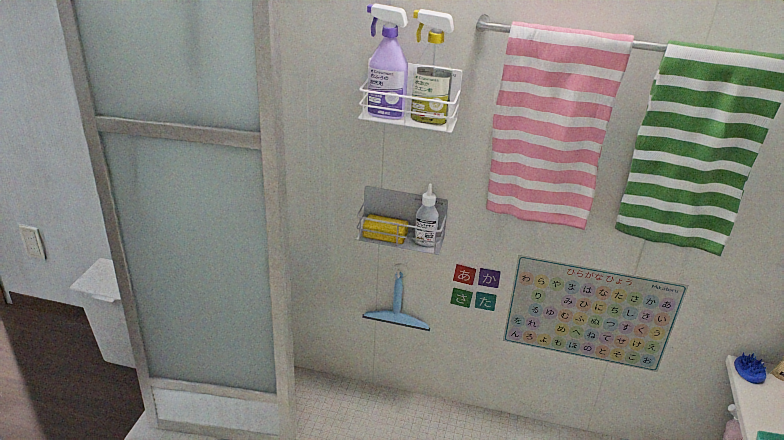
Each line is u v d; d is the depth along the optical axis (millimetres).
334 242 1891
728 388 1827
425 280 1884
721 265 1642
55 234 2152
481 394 2061
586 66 1412
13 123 1953
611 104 1438
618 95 1487
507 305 1861
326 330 2078
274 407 1854
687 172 1472
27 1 1730
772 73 1330
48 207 2097
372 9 1464
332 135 1714
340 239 1881
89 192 2023
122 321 2035
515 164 1566
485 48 1504
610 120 1521
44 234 2164
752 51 1328
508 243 1755
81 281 2018
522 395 2022
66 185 2030
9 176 2068
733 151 1435
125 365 2163
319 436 1968
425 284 1891
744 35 1363
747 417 1593
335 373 2168
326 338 2096
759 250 1598
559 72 1427
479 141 1625
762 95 1358
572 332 1854
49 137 1948
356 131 1691
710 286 1679
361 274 1928
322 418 2023
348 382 2146
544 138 1508
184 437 1942
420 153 1680
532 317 1860
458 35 1503
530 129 1505
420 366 2061
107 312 2028
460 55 1526
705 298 1700
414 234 1797
